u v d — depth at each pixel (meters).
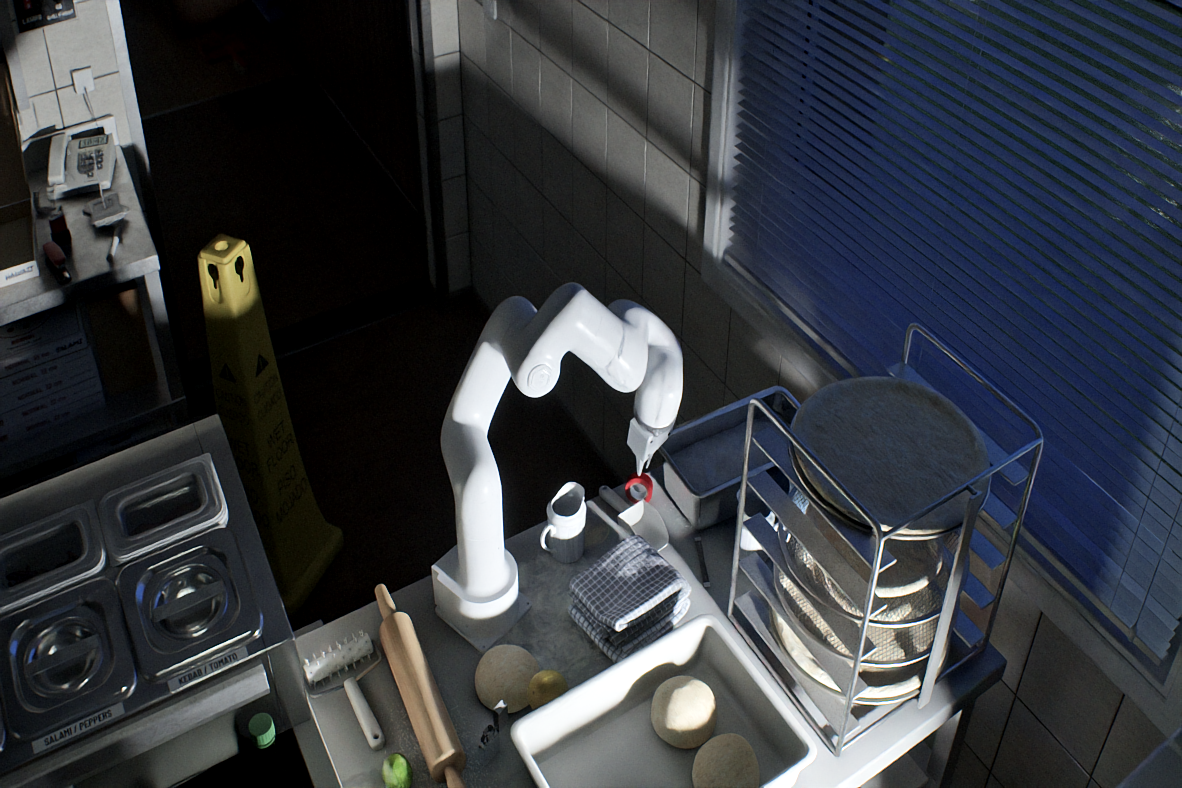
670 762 1.631
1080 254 1.605
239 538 1.432
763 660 1.768
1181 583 1.568
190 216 4.706
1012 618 1.932
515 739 1.569
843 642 1.557
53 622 1.314
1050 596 1.808
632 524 2.003
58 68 2.949
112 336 2.838
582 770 1.620
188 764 1.354
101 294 2.996
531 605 1.855
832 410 1.682
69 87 2.991
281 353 3.953
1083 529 1.723
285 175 4.980
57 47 2.921
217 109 5.534
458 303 4.138
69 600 1.328
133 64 6.025
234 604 1.373
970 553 1.997
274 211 4.731
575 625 1.832
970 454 1.606
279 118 5.426
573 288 1.595
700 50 2.387
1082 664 1.794
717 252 2.520
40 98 2.956
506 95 3.405
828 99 2.049
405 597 1.872
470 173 3.860
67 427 2.815
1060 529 1.785
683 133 2.539
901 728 1.675
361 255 4.458
